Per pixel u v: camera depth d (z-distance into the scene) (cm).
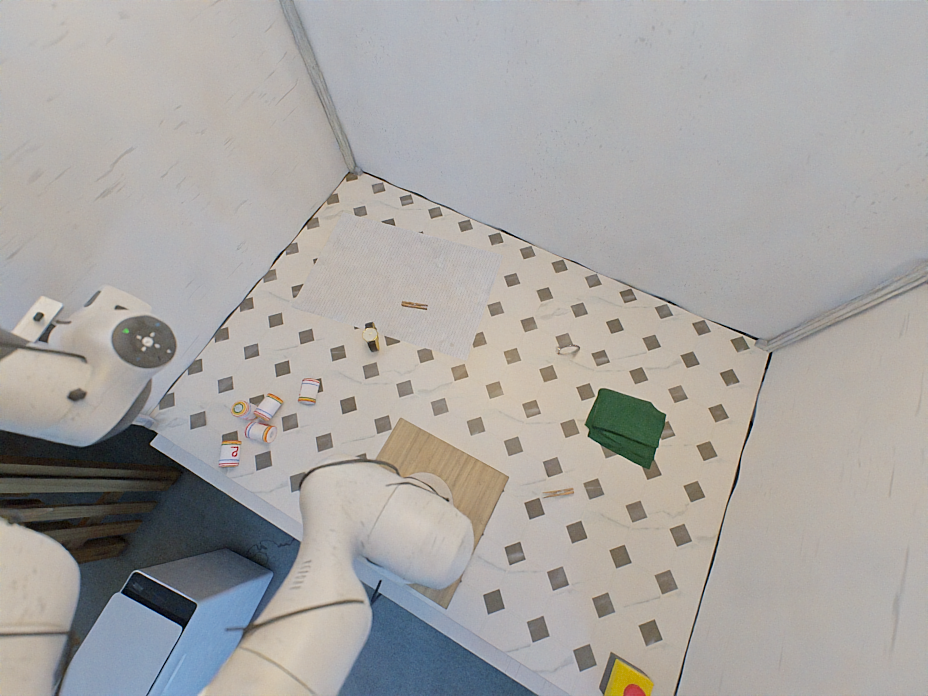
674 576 79.6
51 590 32.8
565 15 57.4
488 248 108.1
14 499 154.6
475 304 102.0
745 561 72.1
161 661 107.8
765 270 78.3
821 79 49.5
